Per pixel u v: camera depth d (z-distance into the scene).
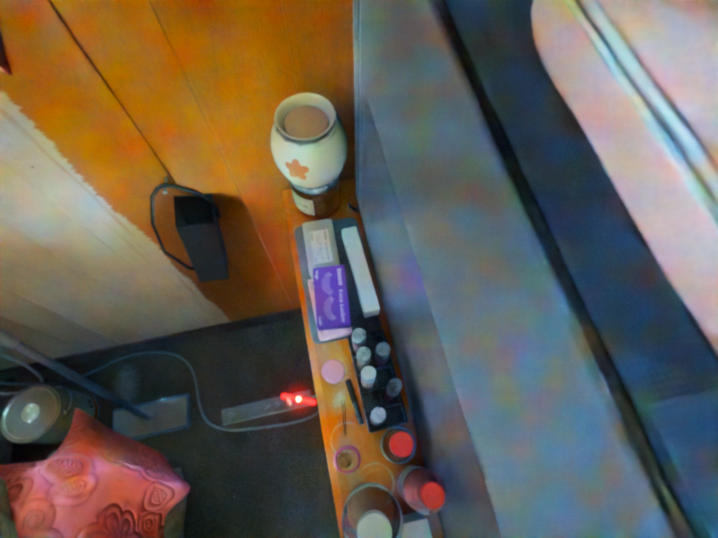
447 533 0.542
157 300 1.141
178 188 0.701
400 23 0.457
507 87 0.190
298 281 0.690
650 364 0.140
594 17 0.143
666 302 0.149
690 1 0.118
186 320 1.317
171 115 0.601
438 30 0.449
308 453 1.314
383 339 0.621
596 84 0.151
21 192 0.675
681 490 0.125
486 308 0.322
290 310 1.426
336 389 0.615
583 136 0.179
